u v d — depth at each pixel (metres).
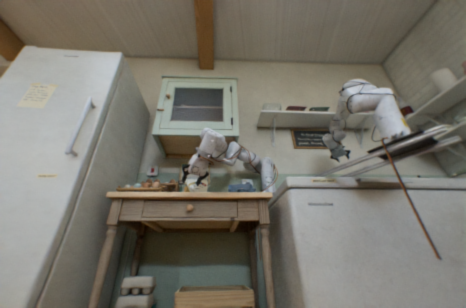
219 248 1.417
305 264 0.839
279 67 2.353
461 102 1.689
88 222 0.998
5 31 2.039
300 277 0.833
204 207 1.070
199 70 2.268
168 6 1.878
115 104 1.245
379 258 0.863
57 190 0.881
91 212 1.020
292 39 2.165
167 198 1.078
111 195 1.045
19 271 0.741
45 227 0.811
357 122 1.879
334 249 0.870
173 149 1.664
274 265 1.201
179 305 0.931
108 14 1.940
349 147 1.867
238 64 2.345
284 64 2.383
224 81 1.691
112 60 1.290
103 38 2.139
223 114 1.528
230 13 1.934
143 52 2.279
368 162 1.800
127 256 1.364
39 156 0.954
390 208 0.968
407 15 1.998
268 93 2.146
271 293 0.902
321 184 1.005
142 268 1.339
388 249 0.881
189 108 1.551
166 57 2.338
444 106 1.739
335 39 2.173
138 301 0.954
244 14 1.943
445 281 0.838
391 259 0.864
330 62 2.420
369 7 1.920
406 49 2.154
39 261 0.757
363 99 0.930
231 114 1.526
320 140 1.879
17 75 1.187
